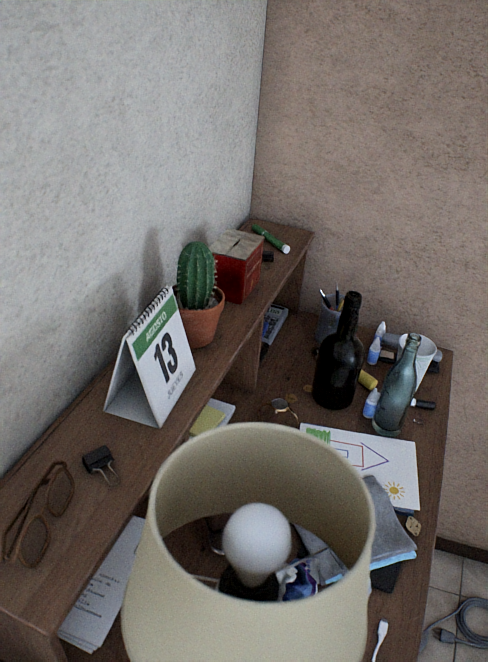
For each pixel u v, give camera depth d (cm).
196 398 73.4
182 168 87.0
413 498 85.4
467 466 141.6
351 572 35.1
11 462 62.1
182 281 77.6
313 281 131.5
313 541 77.4
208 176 98.3
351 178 115.0
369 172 112.7
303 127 113.2
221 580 47.4
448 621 140.8
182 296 79.2
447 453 142.0
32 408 64.0
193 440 44.9
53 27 49.2
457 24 91.2
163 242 87.7
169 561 35.2
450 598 147.0
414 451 94.4
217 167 101.3
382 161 110.5
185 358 75.3
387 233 118.1
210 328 81.0
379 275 124.0
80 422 68.0
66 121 55.9
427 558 77.2
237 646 34.9
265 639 34.4
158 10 66.1
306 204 122.1
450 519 153.8
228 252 90.3
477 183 104.9
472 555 157.0
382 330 119.9
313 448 46.8
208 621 34.8
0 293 53.5
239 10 90.4
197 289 77.3
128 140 69.0
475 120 98.9
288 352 119.3
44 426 67.5
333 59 103.4
